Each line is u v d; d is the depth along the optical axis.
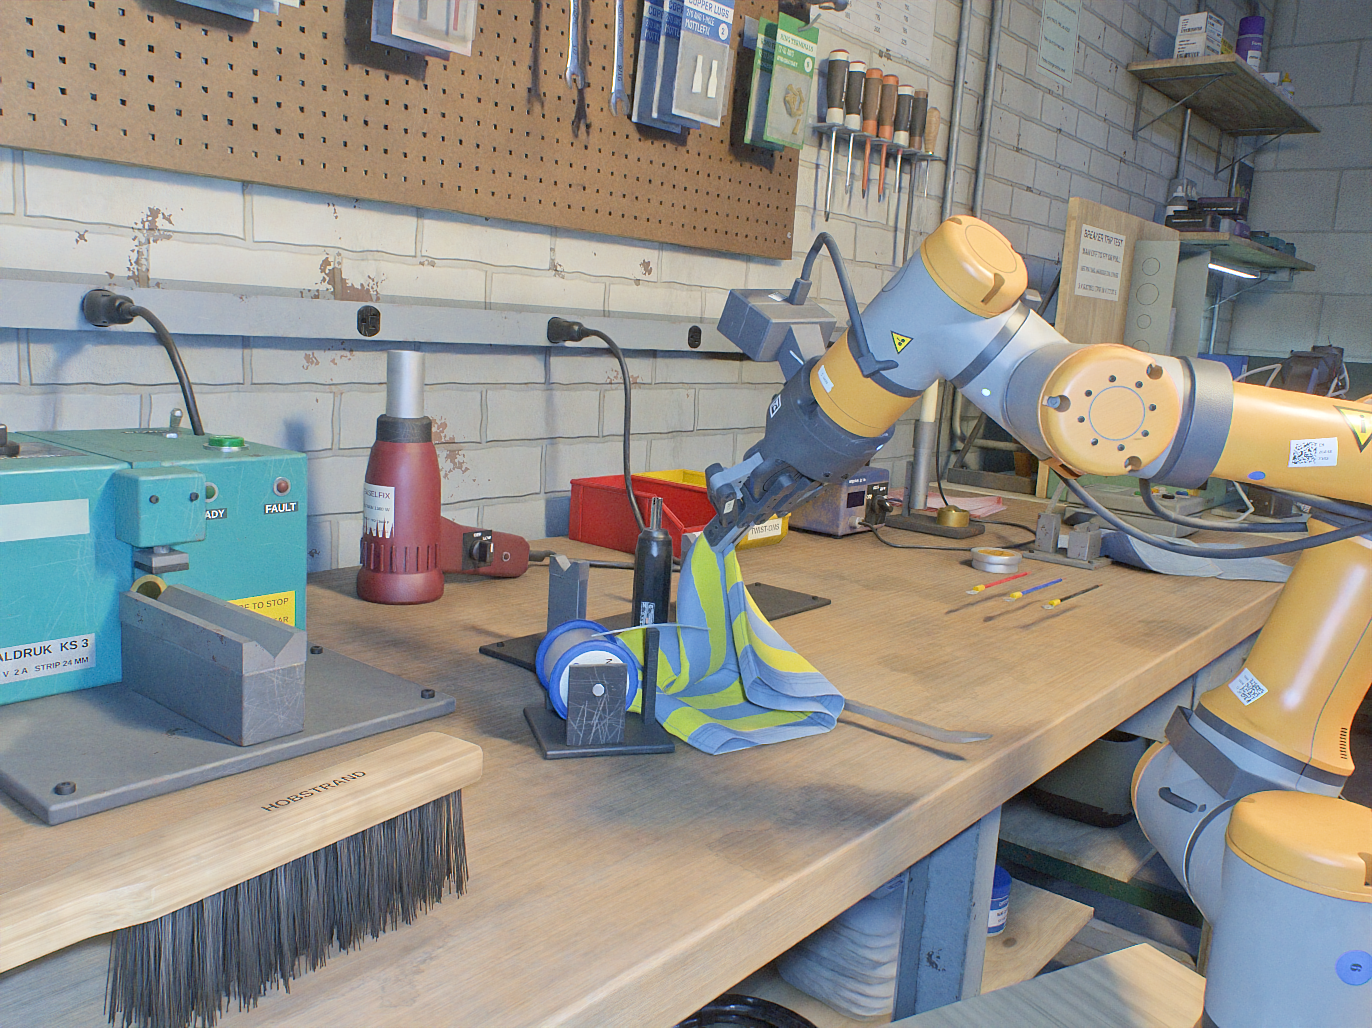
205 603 0.794
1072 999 0.774
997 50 2.296
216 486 0.847
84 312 1.010
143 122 1.031
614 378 1.608
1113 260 2.294
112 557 0.797
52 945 0.402
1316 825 0.575
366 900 0.525
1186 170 3.401
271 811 0.486
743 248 1.743
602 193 1.493
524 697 0.876
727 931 0.572
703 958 0.559
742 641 0.816
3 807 0.639
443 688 0.885
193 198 1.107
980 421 2.307
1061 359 0.569
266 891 0.484
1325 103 3.801
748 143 1.649
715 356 1.778
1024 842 2.333
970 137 2.319
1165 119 3.194
